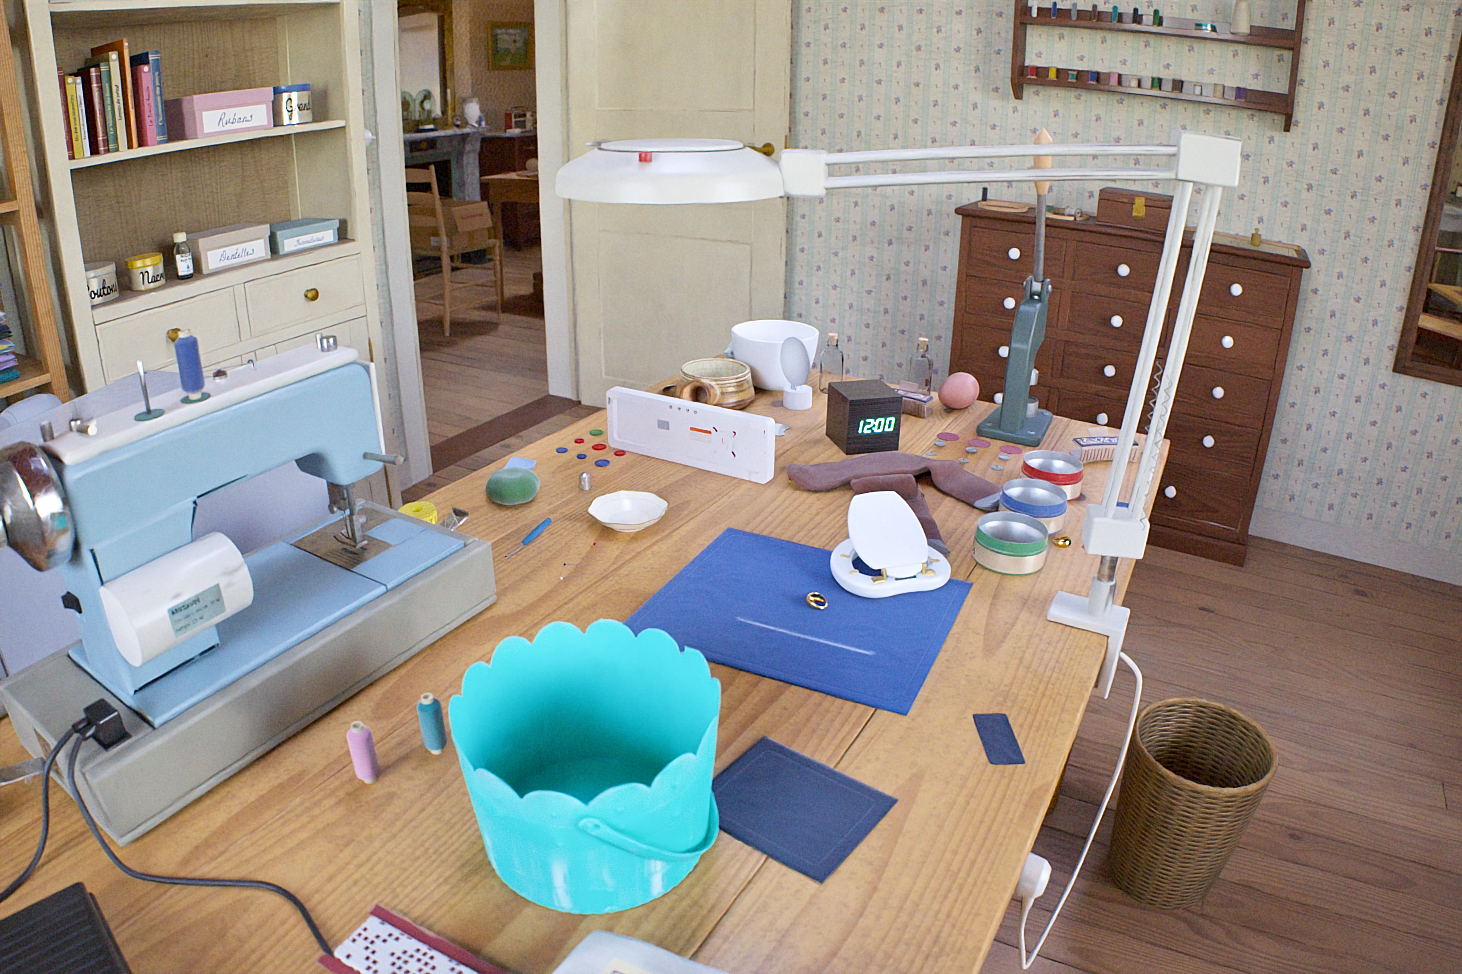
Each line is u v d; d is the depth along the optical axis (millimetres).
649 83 3183
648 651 714
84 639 696
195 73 2053
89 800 622
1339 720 1938
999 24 2677
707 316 3428
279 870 627
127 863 614
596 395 3810
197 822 663
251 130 1989
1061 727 792
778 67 2940
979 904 615
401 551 918
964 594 999
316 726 784
